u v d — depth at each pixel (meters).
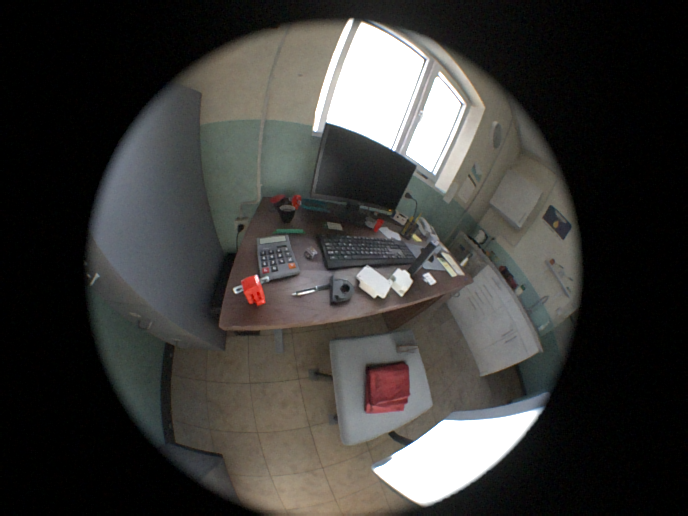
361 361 0.444
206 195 0.476
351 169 0.465
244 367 0.634
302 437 0.431
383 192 0.590
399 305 0.347
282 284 0.299
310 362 0.790
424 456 0.095
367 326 1.086
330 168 0.442
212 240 0.620
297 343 0.857
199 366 0.503
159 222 0.207
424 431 0.477
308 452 0.363
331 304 0.298
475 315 1.090
